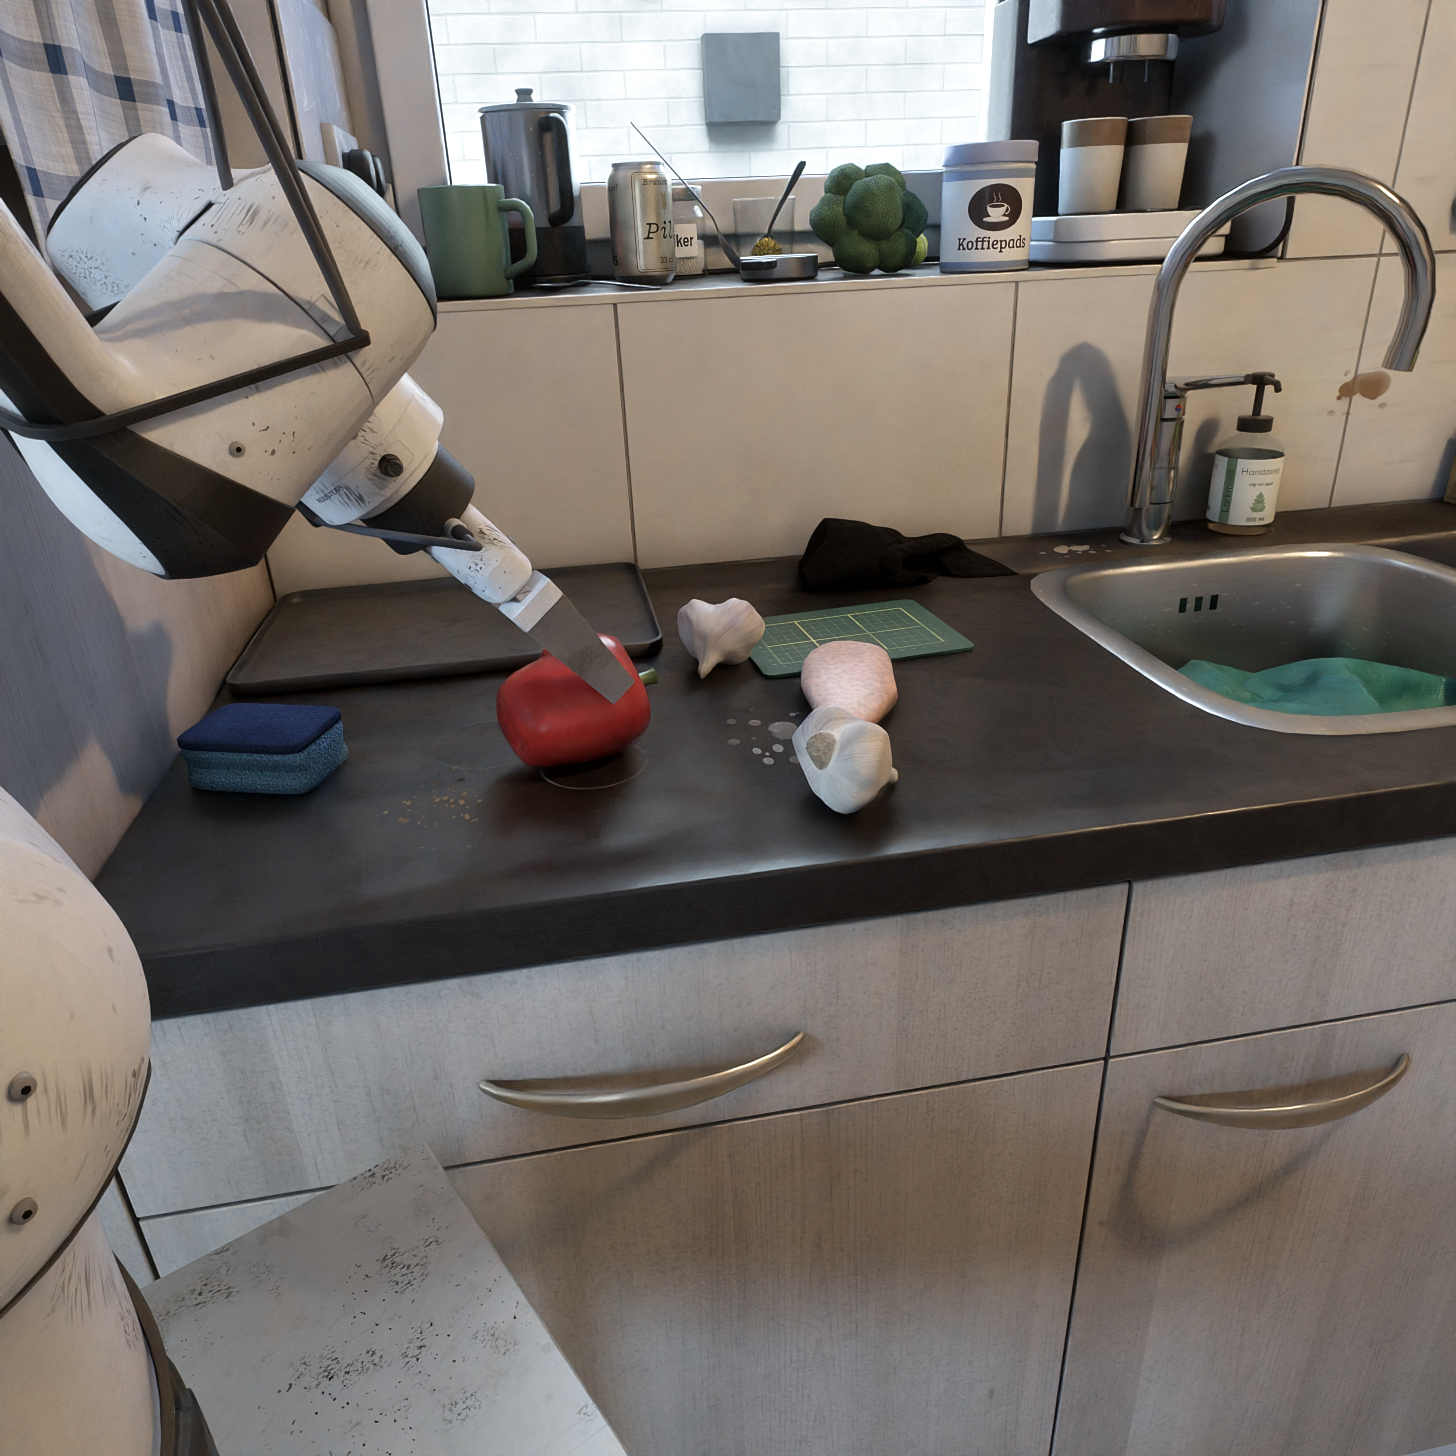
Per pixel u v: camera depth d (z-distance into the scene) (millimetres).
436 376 993
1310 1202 795
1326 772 657
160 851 627
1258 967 684
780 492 1097
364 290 423
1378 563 1046
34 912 156
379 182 1102
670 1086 594
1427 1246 845
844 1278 737
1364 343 1143
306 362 410
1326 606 1086
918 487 1121
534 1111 601
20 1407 231
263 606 1011
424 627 963
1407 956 704
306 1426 438
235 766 685
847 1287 742
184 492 394
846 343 1047
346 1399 447
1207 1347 849
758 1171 680
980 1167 715
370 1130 612
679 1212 683
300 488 442
